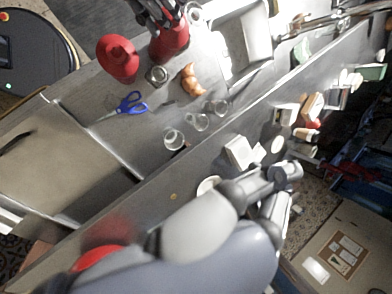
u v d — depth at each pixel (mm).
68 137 377
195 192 487
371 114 2903
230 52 671
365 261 1745
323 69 563
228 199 64
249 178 77
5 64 582
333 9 685
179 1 173
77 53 821
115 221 378
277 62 647
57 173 398
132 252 52
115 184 514
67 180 419
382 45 836
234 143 449
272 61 629
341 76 663
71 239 338
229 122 429
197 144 411
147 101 451
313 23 356
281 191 87
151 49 342
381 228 1900
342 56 602
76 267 302
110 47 207
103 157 445
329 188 2725
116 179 508
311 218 2525
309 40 691
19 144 327
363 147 2963
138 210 401
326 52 526
